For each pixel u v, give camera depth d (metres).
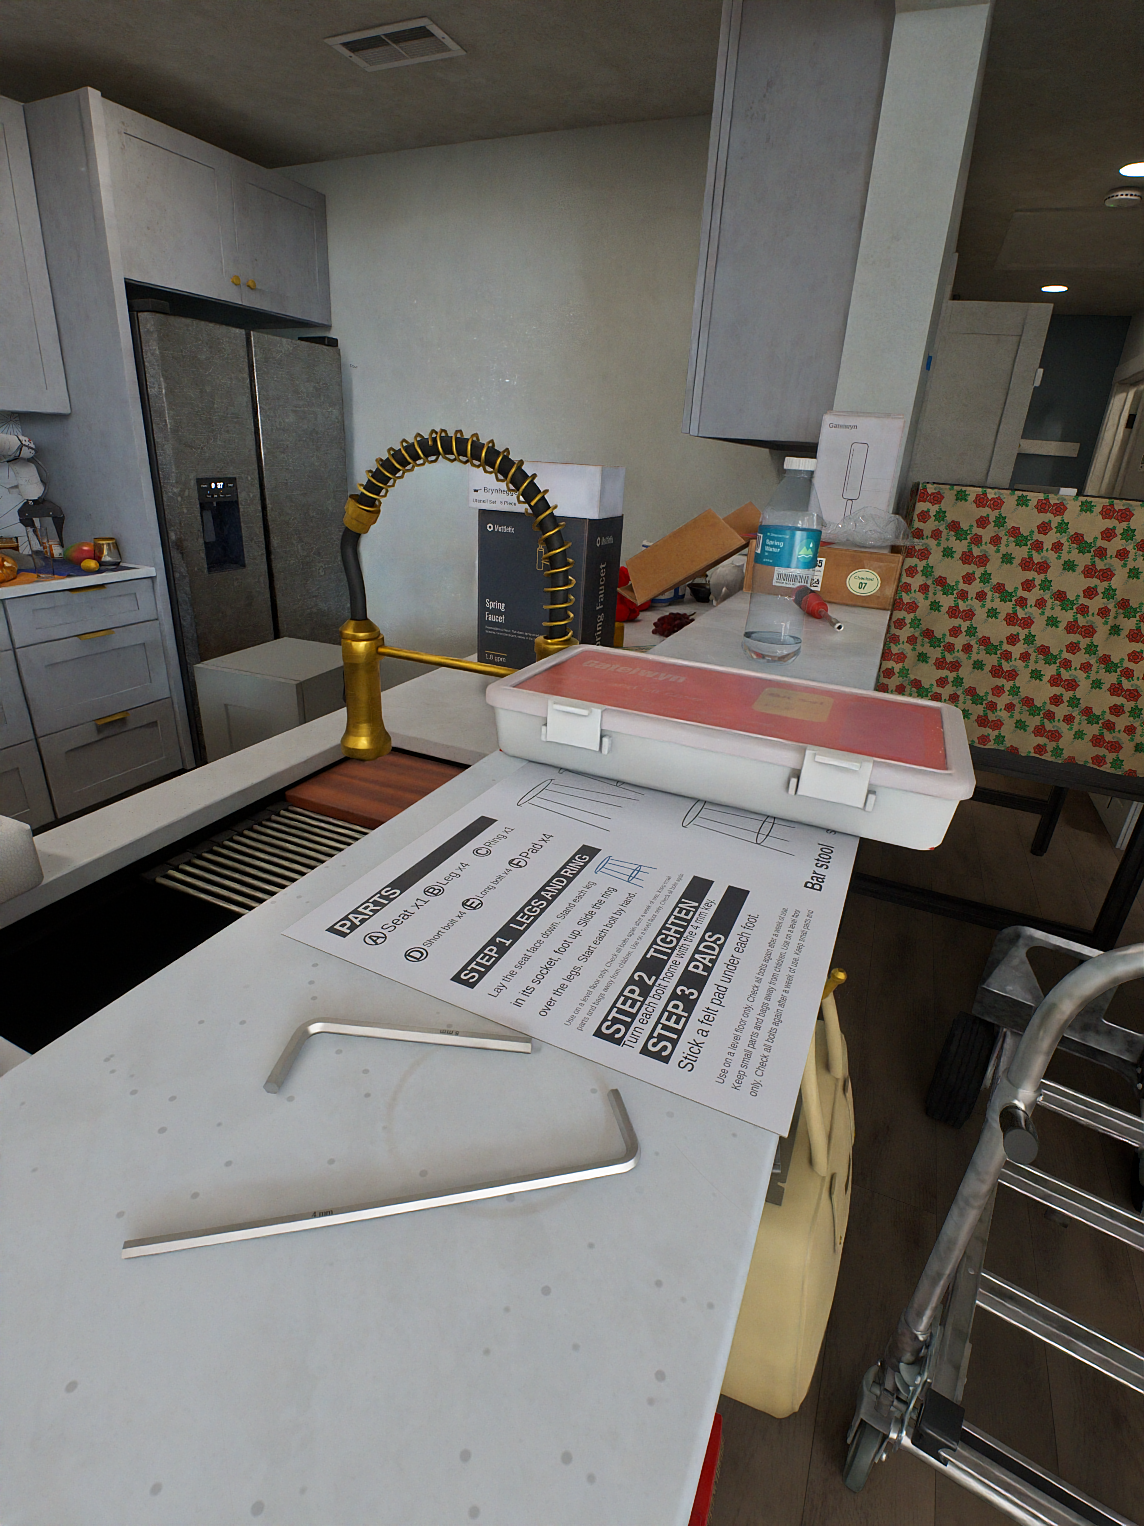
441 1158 0.218
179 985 0.280
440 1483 0.146
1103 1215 1.163
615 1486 0.147
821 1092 0.650
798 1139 0.602
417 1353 0.169
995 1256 1.367
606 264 2.620
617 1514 0.143
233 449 2.683
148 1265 0.183
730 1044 0.266
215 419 2.585
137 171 2.257
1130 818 2.914
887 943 2.290
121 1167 0.208
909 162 1.309
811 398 1.537
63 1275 0.179
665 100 2.258
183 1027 0.260
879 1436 0.995
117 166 2.193
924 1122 1.656
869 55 1.296
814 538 0.719
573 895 0.352
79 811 2.660
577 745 0.459
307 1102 0.234
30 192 2.236
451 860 0.375
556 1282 0.186
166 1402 0.156
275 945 0.305
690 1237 0.199
